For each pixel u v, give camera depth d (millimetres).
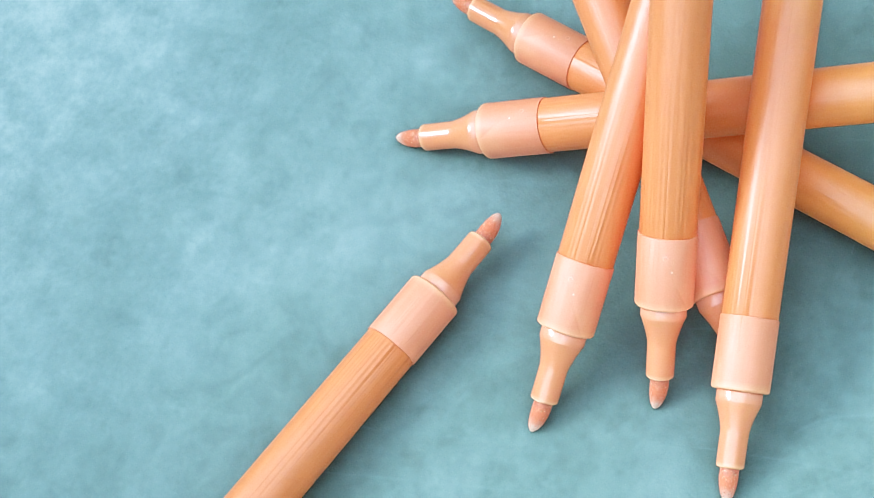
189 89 377
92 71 381
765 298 320
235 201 365
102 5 388
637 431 336
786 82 317
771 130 318
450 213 359
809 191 342
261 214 363
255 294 355
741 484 330
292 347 350
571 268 323
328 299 354
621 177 319
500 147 353
